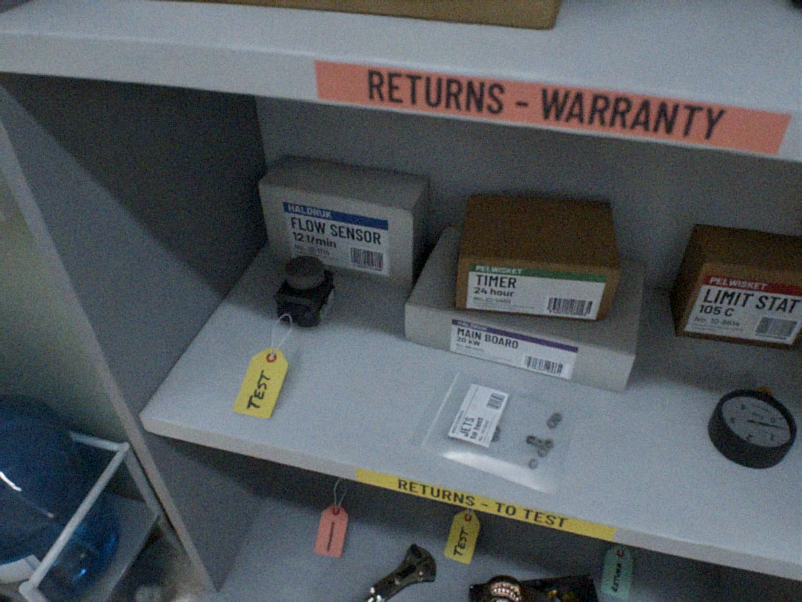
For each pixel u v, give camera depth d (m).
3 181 0.826
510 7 0.298
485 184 0.628
